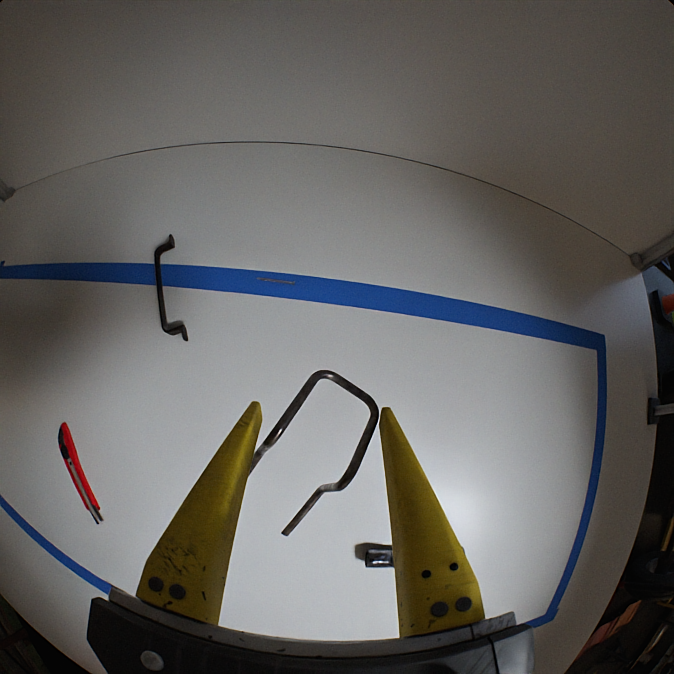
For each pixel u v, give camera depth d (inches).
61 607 7.59
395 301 14.70
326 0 6.57
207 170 16.24
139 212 15.32
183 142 16.57
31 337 12.86
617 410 14.09
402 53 9.40
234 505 3.22
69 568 9.24
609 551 11.32
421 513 2.93
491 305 15.05
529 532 12.09
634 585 20.11
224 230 15.17
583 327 15.29
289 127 15.68
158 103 12.46
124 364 13.12
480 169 16.38
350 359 13.91
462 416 13.57
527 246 16.31
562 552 11.63
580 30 3.47
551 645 8.98
